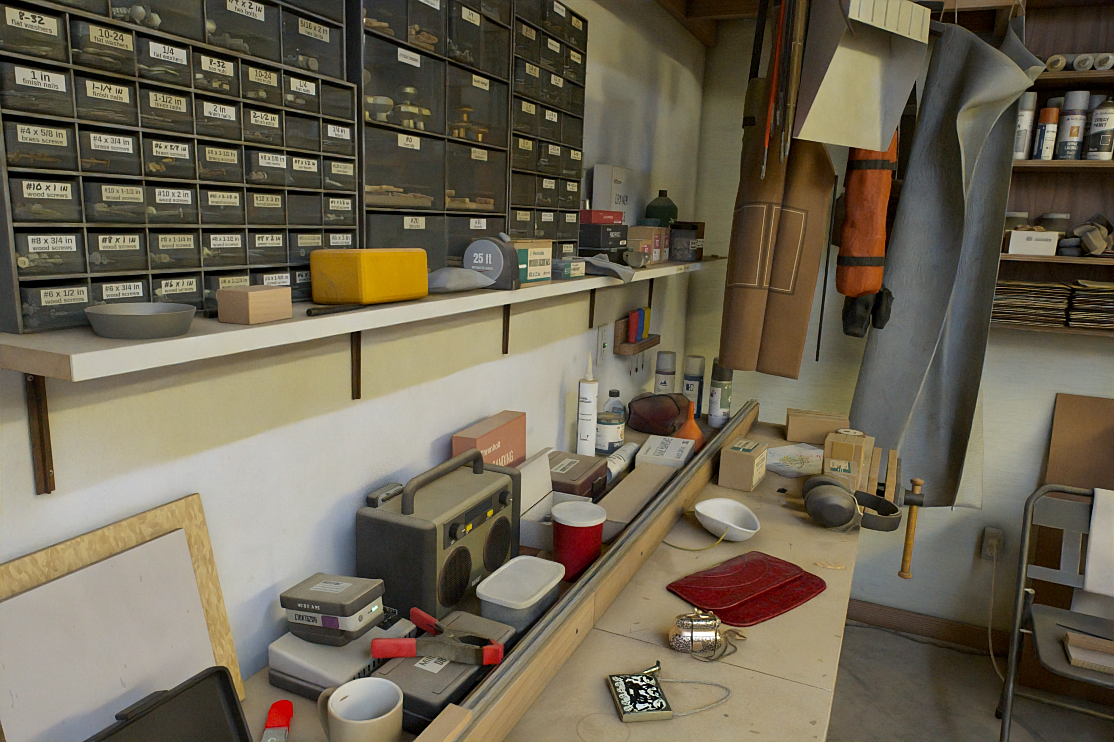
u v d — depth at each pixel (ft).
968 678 8.645
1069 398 8.428
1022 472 8.764
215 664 3.034
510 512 4.389
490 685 3.012
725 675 3.502
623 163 7.239
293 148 2.720
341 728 2.622
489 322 5.222
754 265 5.985
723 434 6.664
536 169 4.492
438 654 3.217
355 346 3.932
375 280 2.725
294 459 3.638
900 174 8.046
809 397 9.600
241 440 3.323
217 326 2.200
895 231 7.662
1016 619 6.971
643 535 4.534
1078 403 8.394
